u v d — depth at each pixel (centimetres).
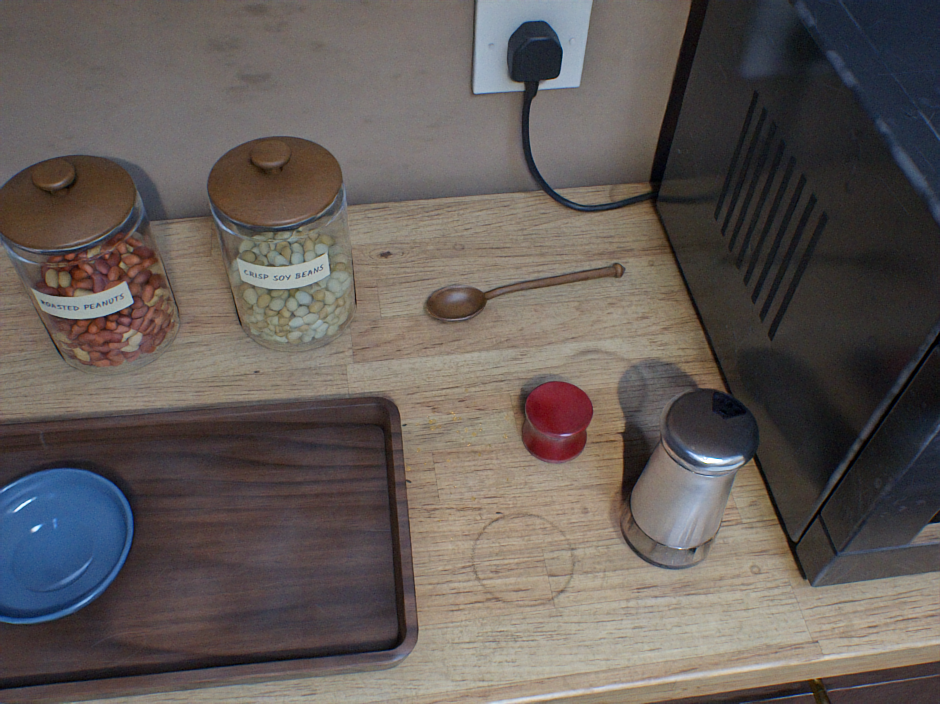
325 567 58.1
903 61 48.4
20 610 54.6
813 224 52.3
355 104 72.5
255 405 63.4
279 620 55.9
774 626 57.3
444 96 73.1
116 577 55.4
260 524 59.9
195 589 57.0
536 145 78.5
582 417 62.2
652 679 55.0
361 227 77.9
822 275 51.8
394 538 58.7
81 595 55.3
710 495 53.2
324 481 62.0
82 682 51.5
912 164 43.2
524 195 81.0
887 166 44.6
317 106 72.1
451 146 77.2
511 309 72.7
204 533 59.3
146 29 64.9
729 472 50.7
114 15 63.7
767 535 61.1
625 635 56.6
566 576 58.9
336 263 67.9
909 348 44.4
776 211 56.6
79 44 65.1
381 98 72.4
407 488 62.5
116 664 54.0
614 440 65.4
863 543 52.6
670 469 52.8
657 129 79.1
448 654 55.6
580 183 82.7
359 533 59.7
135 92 68.7
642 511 57.2
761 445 62.2
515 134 77.2
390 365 68.9
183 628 55.4
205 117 71.4
